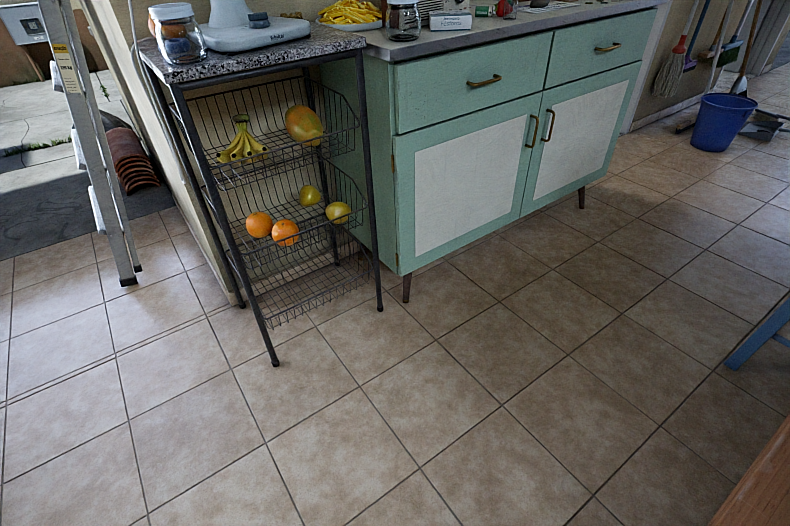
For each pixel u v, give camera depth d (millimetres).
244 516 966
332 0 1167
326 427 1133
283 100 1232
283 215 1298
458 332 1380
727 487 981
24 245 1855
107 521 967
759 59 3372
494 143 1272
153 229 1921
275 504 984
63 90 1232
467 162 1244
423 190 1195
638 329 1365
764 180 2093
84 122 1284
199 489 1016
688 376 1221
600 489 990
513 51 1122
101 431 1144
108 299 1560
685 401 1160
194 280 1629
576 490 987
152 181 2214
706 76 2852
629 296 1485
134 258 1575
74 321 1476
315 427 1134
